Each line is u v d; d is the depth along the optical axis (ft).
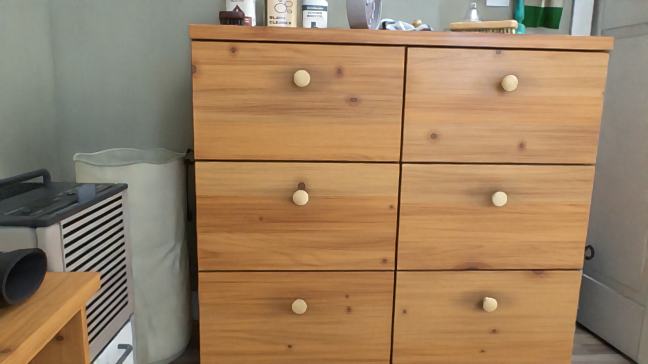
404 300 3.741
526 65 3.461
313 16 4.420
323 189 3.534
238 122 3.403
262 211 3.535
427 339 3.816
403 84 3.490
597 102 3.546
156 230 4.001
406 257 3.675
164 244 4.091
